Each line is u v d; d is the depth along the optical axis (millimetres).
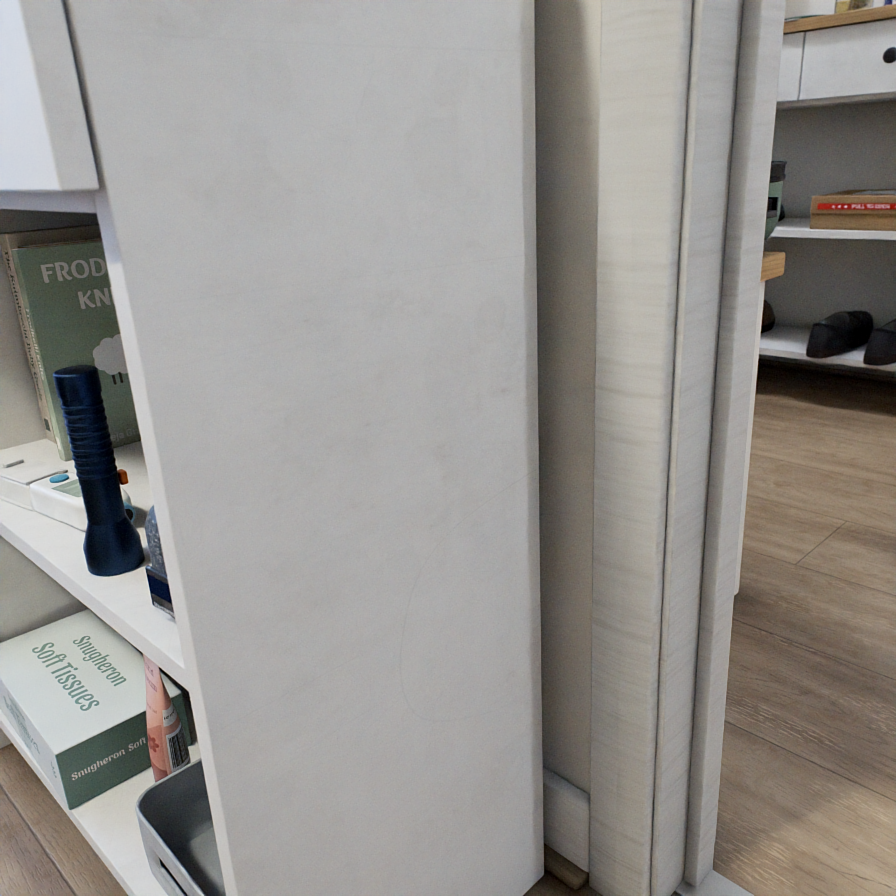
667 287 492
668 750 621
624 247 500
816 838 735
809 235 1806
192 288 366
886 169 1890
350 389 442
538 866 700
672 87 455
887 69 1592
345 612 475
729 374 537
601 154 493
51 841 776
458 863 614
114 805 724
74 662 826
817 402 1899
